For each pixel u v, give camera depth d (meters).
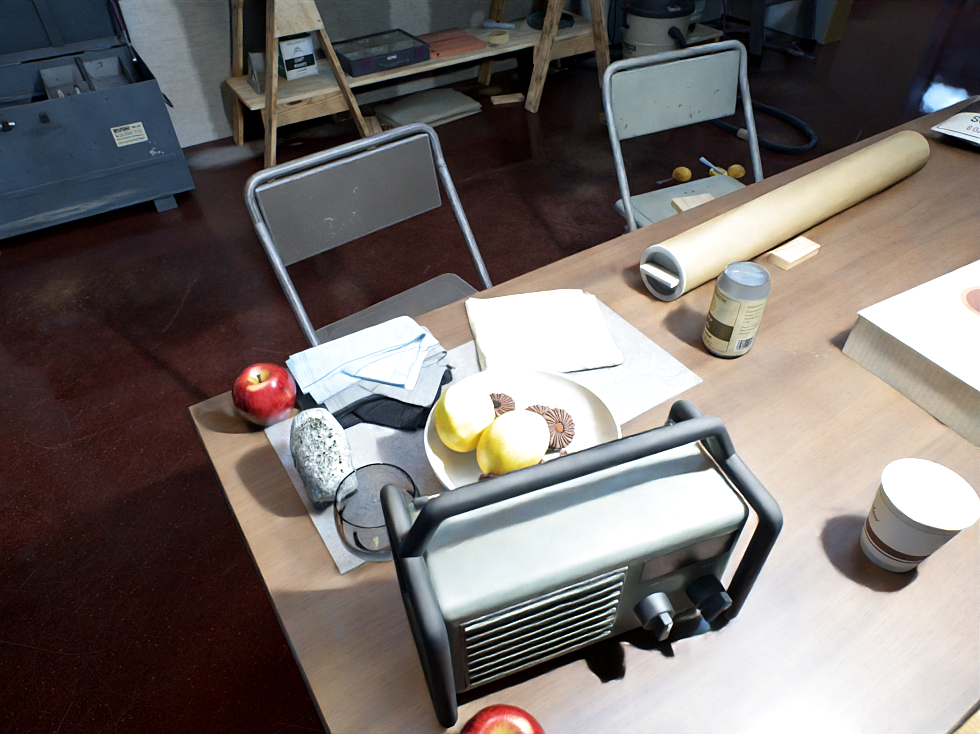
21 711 1.299
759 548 0.533
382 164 1.371
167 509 1.641
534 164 2.966
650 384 0.861
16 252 2.523
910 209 1.172
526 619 0.504
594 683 0.590
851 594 0.646
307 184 1.293
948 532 0.592
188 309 2.238
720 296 0.842
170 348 2.091
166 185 2.669
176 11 2.846
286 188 1.272
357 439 0.803
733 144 3.067
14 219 2.458
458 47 3.133
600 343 0.910
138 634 1.407
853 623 0.625
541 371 0.812
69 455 1.776
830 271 1.041
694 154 3.002
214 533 1.586
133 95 2.425
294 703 1.297
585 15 3.925
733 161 2.942
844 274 1.034
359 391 0.837
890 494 0.669
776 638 0.616
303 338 2.112
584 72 3.798
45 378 2.002
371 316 1.462
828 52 3.940
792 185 1.074
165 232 2.607
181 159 2.641
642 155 3.007
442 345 0.932
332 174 1.316
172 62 2.949
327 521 0.718
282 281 1.286
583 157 3.006
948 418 0.797
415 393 0.834
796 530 0.700
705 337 0.898
